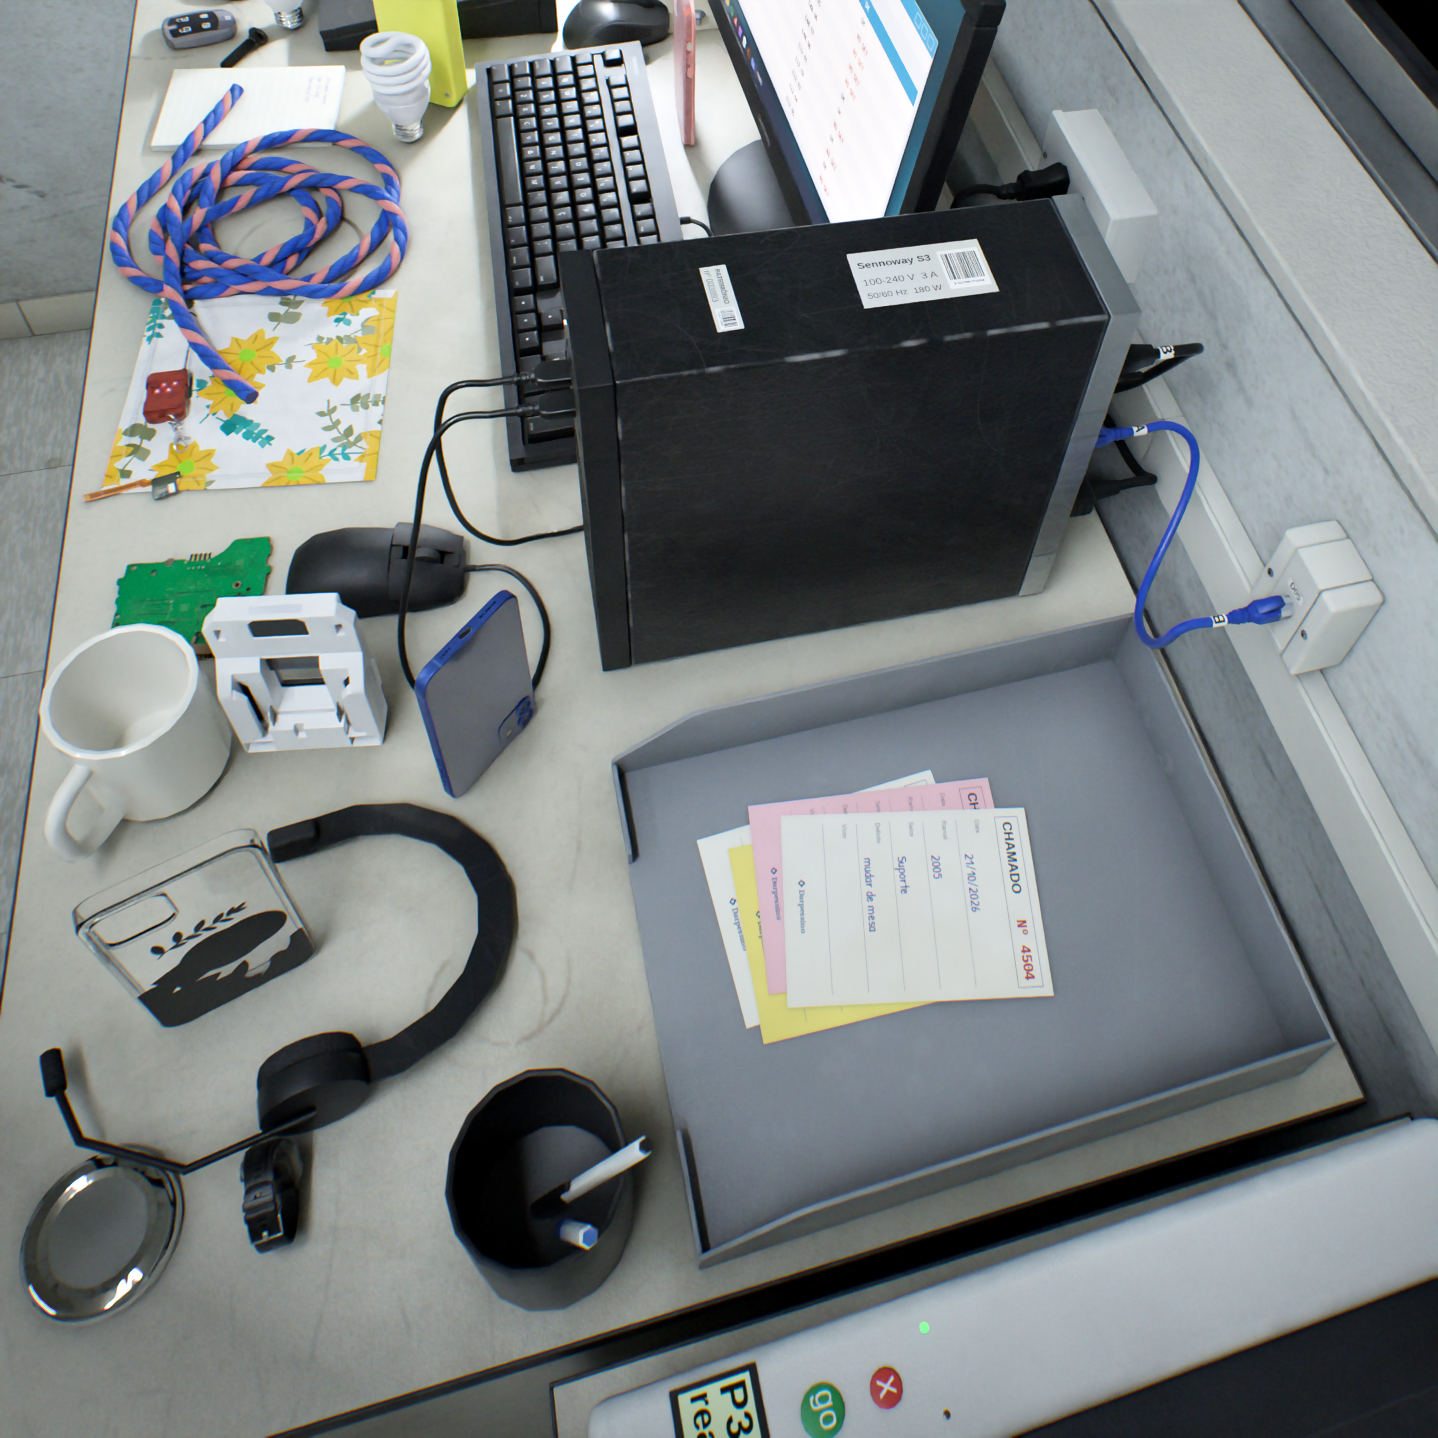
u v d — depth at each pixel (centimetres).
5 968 73.7
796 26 101.8
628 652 86.7
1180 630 77.5
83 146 176.4
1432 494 68.6
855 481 78.9
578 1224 59.0
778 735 85.4
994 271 75.0
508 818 81.3
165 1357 63.2
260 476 96.0
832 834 81.5
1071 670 90.4
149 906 76.3
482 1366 63.9
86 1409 61.7
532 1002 74.6
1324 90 90.2
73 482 94.6
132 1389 62.3
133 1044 71.7
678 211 117.8
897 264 74.7
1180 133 88.6
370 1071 69.5
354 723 81.3
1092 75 103.0
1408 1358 54.0
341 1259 66.2
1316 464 80.5
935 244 76.0
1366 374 73.6
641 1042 73.7
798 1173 69.8
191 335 101.9
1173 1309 52.3
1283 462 84.0
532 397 99.6
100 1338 63.4
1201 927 79.8
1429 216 82.4
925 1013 75.4
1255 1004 77.1
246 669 77.6
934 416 76.1
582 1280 62.5
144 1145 68.7
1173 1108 71.5
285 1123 67.3
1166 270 95.6
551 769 83.5
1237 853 78.1
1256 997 77.4
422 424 100.3
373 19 127.1
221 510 94.0
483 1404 77.9
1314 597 76.2
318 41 129.7
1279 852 90.9
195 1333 63.8
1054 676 90.0
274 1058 67.7
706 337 70.1
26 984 73.2
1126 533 107.9
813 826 81.8
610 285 72.0
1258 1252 53.8
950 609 93.3
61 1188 66.4
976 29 74.6
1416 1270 53.9
